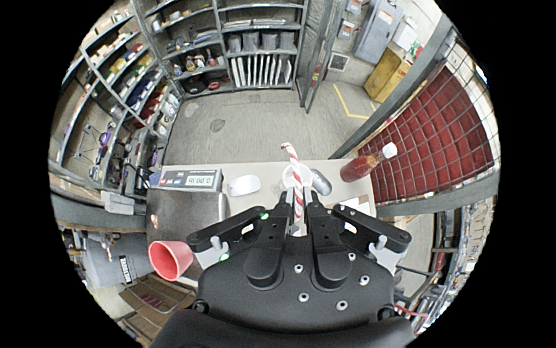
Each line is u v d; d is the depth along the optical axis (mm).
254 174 439
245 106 1703
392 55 1020
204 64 1391
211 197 321
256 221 85
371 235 51
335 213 77
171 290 693
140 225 255
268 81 1803
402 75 1125
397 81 1282
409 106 261
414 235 1059
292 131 1578
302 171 379
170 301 502
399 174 363
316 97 1820
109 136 530
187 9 575
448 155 134
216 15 650
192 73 1316
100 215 98
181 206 305
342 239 71
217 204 316
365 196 416
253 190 405
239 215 82
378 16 545
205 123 1596
